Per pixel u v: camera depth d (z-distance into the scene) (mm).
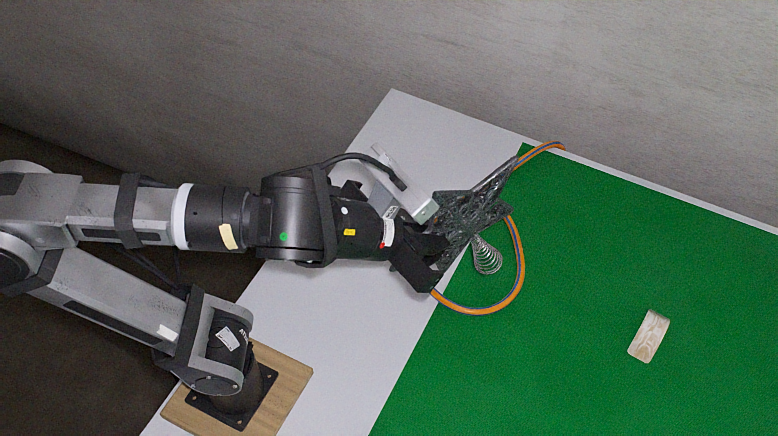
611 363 975
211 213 587
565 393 947
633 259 1077
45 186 606
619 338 997
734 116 1154
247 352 839
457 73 1336
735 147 1199
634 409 936
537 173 1176
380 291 1037
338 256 648
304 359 971
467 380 956
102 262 721
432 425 918
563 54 1203
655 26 1093
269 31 1467
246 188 609
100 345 1874
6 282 629
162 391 1801
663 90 1174
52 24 1782
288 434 909
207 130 1850
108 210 596
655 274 1062
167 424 914
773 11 1000
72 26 1752
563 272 1061
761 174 1218
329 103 1560
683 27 1075
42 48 1887
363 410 929
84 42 1782
